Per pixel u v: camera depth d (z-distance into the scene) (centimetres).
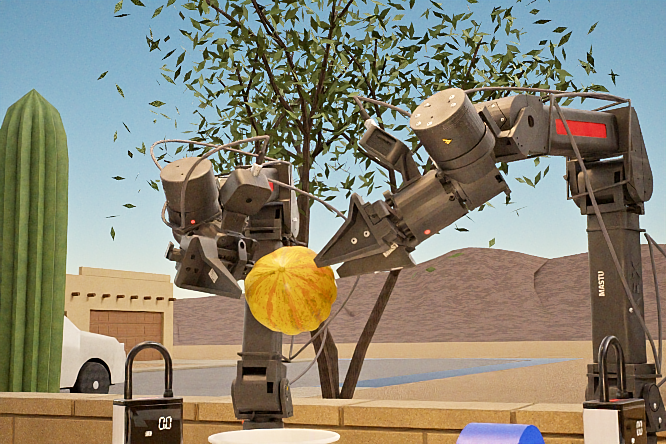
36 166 539.8
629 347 105.7
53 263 540.1
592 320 109.1
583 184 111.0
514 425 69.9
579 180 111.5
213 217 105.2
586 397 109.4
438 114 85.1
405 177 91.0
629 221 108.5
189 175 99.8
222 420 217.6
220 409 218.2
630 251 107.9
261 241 135.7
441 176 87.2
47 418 243.3
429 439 194.3
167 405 109.5
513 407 193.9
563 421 181.6
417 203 88.5
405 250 95.7
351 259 88.0
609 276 108.1
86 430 236.4
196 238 95.2
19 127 544.3
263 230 136.7
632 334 106.1
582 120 102.2
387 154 91.1
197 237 95.2
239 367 129.5
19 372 523.5
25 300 530.7
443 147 85.3
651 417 104.6
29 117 546.6
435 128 84.0
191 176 102.4
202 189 103.0
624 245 107.4
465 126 84.4
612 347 106.9
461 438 69.1
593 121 104.2
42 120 549.1
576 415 180.6
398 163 91.5
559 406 194.6
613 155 109.2
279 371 130.0
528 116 92.8
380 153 91.4
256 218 136.5
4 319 527.8
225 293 93.3
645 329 105.5
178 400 110.4
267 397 127.6
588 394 107.9
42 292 535.9
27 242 535.1
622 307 106.5
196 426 221.2
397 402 212.9
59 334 542.5
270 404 127.9
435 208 88.2
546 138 95.7
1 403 250.3
